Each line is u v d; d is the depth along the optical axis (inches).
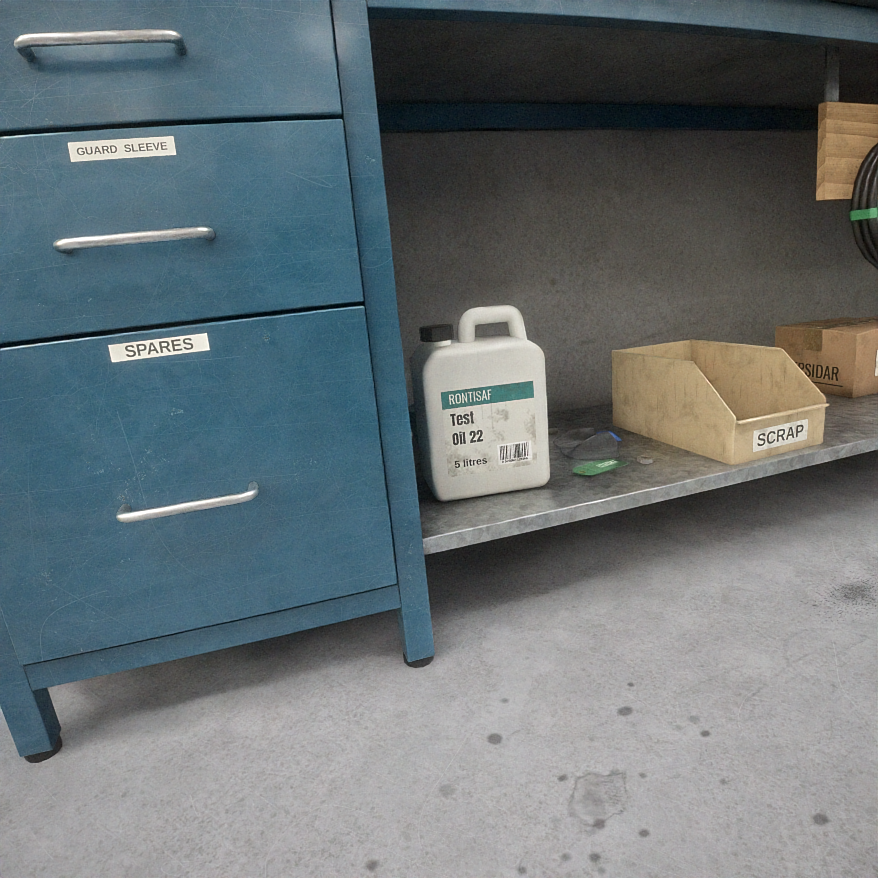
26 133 21.60
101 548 25.30
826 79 37.19
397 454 28.95
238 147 23.46
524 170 50.64
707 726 25.79
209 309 24.51
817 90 48.92
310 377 26.38
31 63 20.69
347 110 24.82
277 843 22.06
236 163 23.57
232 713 29.60
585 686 29.27
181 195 23.24
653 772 23.71
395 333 27.60
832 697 26.49
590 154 52.08
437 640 34.35
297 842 22.05
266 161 23.89
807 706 26.16
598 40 35.04
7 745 28.18
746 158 56.93
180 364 24.64
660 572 39.35
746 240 59.01
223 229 23.98
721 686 28.16
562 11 26.51
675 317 58.46
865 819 20.32
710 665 29.75
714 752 24.32
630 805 22.30
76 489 24.48
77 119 21.56
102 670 26.96
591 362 56.74
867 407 47.16
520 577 40.60
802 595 34.85
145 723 29.28
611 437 41.36
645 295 56.89
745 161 56.97
